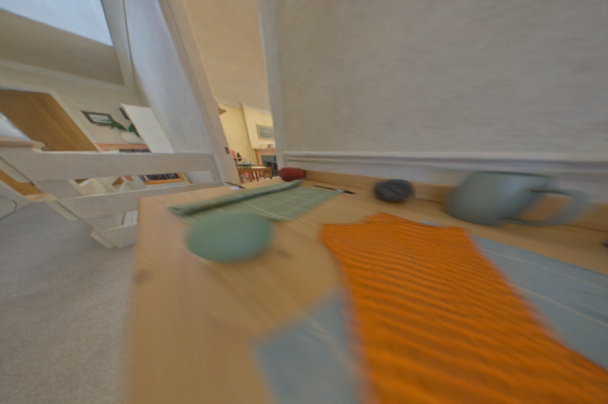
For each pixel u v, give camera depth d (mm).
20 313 614
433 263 113
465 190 191
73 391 418
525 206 160
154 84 1434
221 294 93
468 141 243
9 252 974
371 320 66
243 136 3584
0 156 624
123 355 494
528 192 153
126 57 1628
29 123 2185
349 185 399
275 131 529
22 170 668
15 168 659
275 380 57
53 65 1871
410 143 296
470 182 187
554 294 95
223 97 2869
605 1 143
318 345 69
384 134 319
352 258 104
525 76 187
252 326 76
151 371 60
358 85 311
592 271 116
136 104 2643
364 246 128
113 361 479
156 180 3105
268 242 113
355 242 139
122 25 1204
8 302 657
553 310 86
